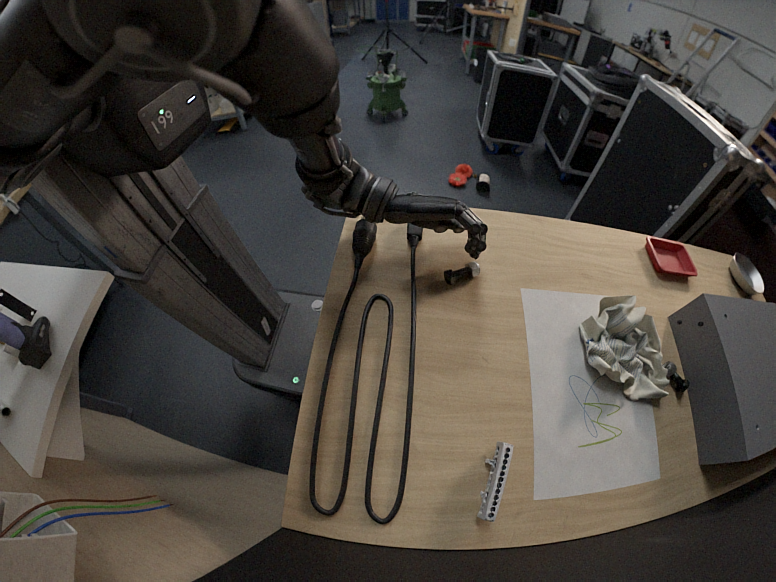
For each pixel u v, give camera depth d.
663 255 0.442
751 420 0.191
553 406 0.315
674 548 0.134
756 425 0.188
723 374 0.242
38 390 0.224
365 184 0.337
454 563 0.200
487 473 0.278
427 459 0.290
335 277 0.419
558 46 5.050
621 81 1.091
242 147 2.102
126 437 0.636
